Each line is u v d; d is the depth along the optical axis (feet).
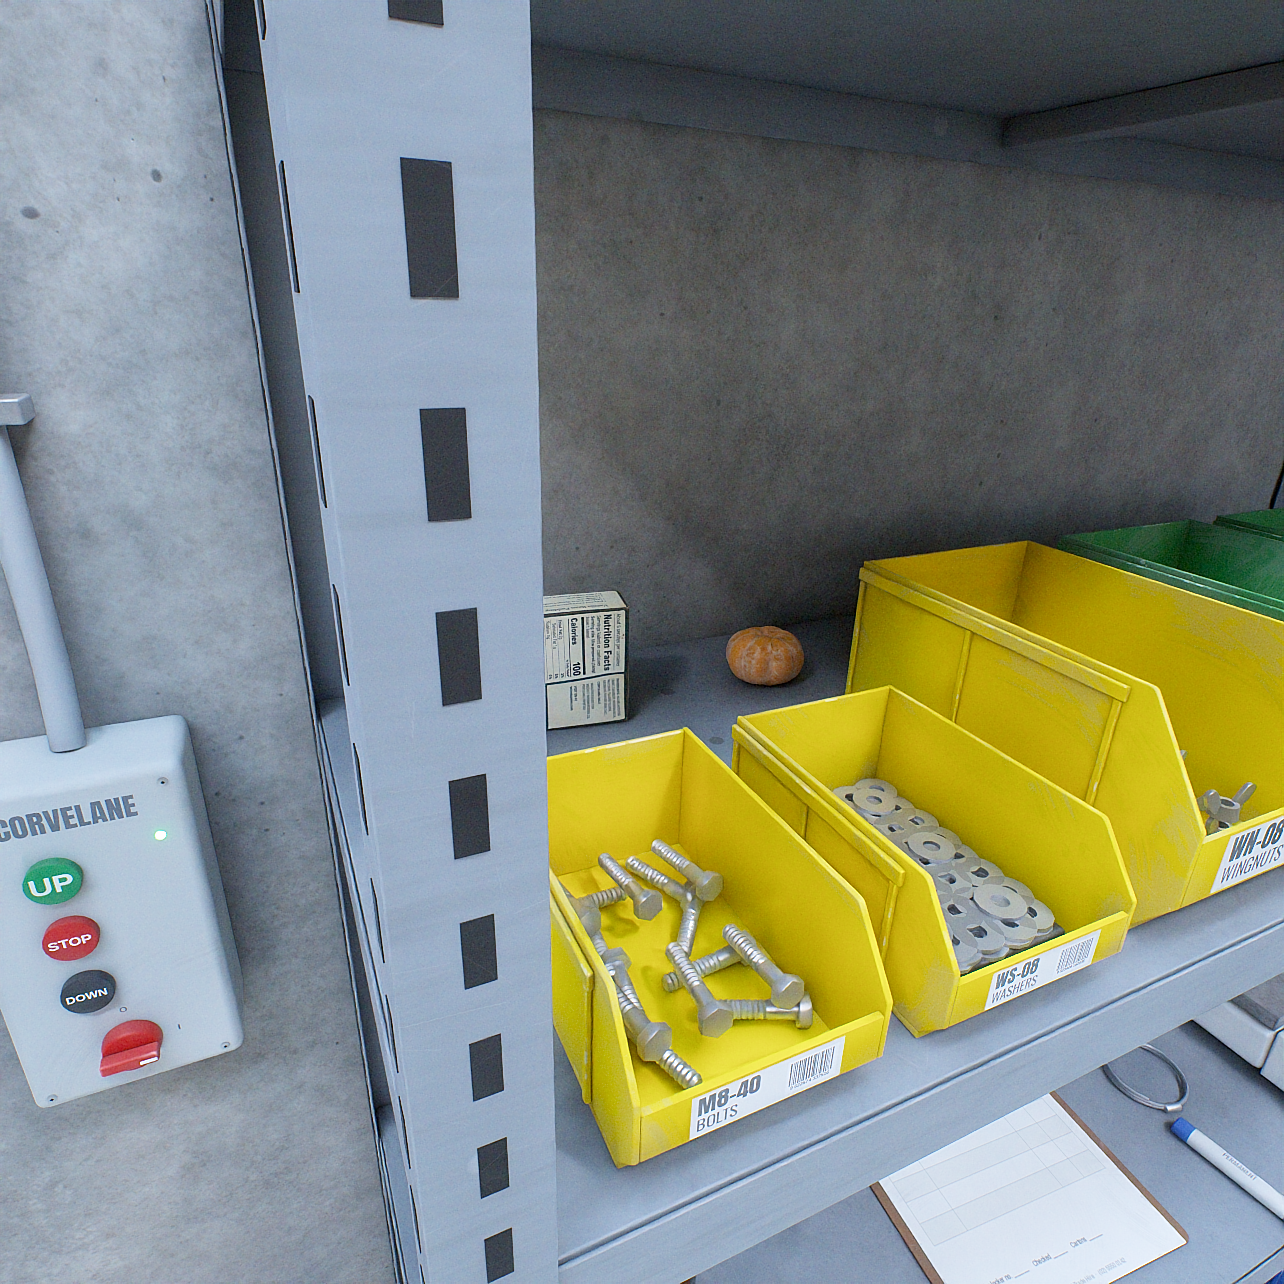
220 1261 2.516
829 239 2.132
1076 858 1.230
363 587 0.489
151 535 1.717
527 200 0.450
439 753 0.552
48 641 1.632
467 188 0.435
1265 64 1.649
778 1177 0.956
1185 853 1.196
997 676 1.466
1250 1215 2.297
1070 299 2.560
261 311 1.637
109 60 1.423
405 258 0.435
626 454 2.110
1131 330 2.723
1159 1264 2.172
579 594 1.848
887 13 1.423
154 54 1.445
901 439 2.476
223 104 1.404
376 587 0.493
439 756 0.553
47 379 1.548
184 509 1.725
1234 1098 2.638
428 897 0.591
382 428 0.461
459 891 0.601
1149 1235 2.227
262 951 2.187
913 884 1.068
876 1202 2.301
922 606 1.598
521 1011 0.672
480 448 0.489
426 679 0.528
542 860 0.623
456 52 0.411
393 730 0.532
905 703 1.525
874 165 2.110
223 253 1.593
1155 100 1.842
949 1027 1.129
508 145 0.436
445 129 0.421
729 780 1.261
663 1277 0.929
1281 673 1.484
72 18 1.385
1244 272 2.854
